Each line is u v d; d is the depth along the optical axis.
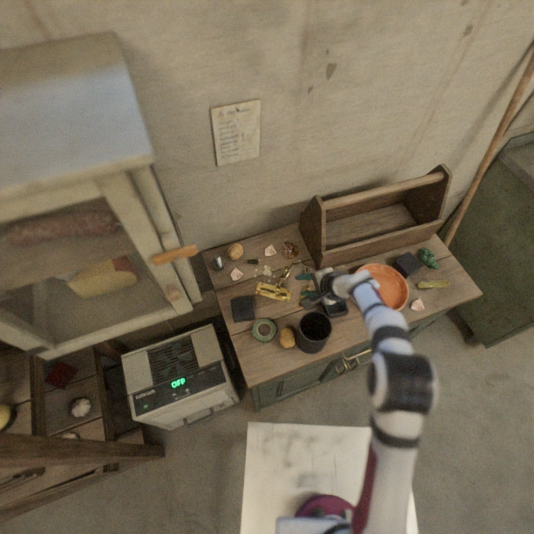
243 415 1.541
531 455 1.470
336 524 0.564
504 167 1.221
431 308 0.932
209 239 1.020
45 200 0.375
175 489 1.396
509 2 0.711
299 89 0.700
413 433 0.382
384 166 1.044
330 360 1.065
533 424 1.532
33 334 0.610
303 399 1.578
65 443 0.742
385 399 0.377
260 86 0.661
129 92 0.417
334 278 0.730
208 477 1.418
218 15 0.532
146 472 1.426
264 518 0.716
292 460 0.771
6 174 0.345
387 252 1.024
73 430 1.057
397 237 0.957
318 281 0.768
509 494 1.397
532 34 0.811
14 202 0.363
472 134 1.072
